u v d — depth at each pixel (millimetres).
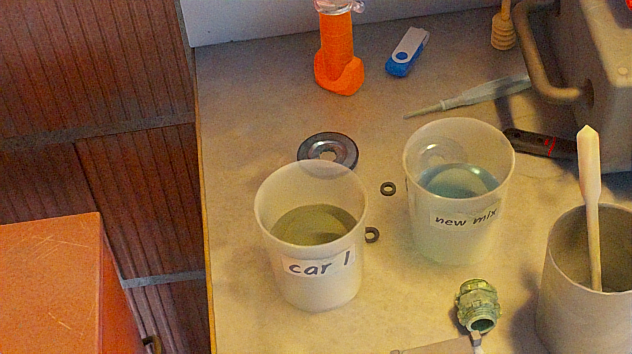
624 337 652
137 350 839
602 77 715
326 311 721
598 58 720
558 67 834
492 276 729
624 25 730
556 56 836
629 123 726
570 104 751
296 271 679
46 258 739
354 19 899
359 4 782
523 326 702
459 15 904
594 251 654
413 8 898
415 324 709
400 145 813
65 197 1083
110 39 932
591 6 745
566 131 810
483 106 833
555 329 664
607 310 624
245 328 716
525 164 792
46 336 697
